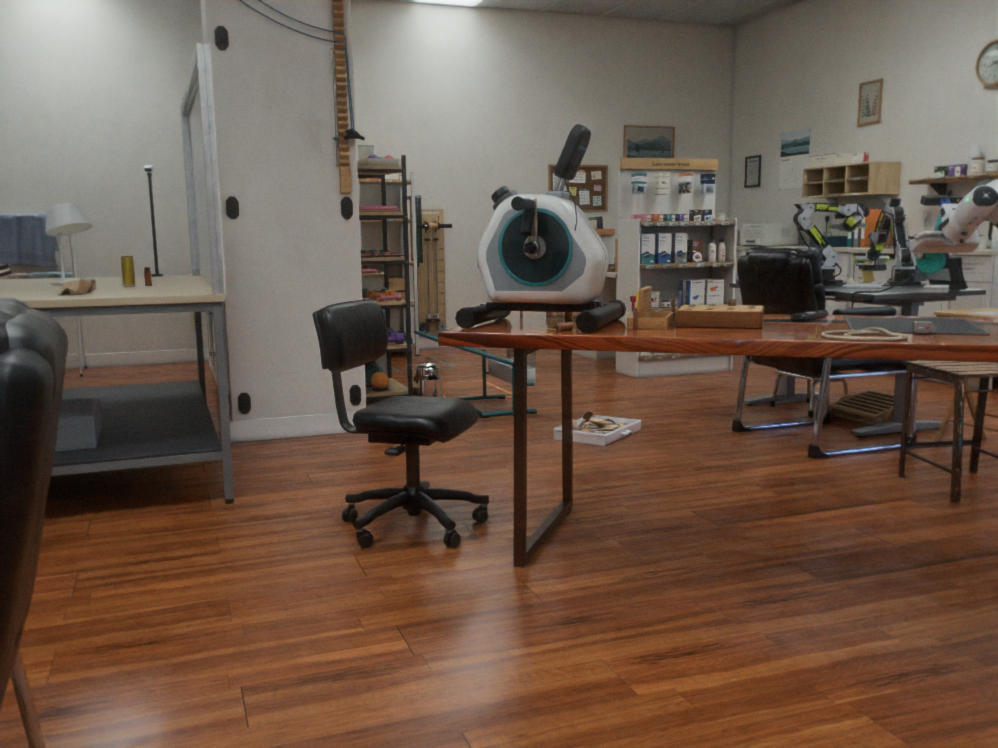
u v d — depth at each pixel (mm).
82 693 2135
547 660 2262
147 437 3776
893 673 2184
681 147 8970
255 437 4708
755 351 2470
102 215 7267
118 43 7127
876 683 2136
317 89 4570
